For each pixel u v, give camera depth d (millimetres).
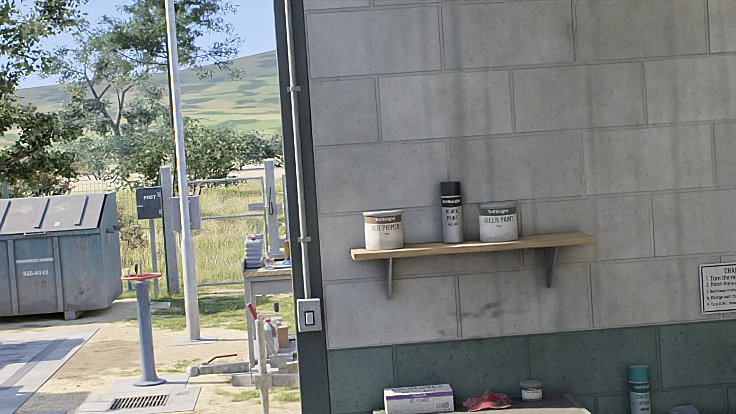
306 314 4127
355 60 4154
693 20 4221
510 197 4209
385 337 4204
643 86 4225
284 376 7342
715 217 4259
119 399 9350
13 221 14294
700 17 4222
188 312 11939
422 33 4164
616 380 4264
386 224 4016
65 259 14126
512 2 4179
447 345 4220
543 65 4199
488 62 4183
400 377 4214
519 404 4091
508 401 4091
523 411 3986
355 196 4175
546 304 4235
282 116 4146
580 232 4201
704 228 4259
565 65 4204
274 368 7559
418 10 4159
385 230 4016
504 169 4204
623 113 4221
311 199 4165
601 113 4216
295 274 4174
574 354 4250
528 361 4243
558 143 4212
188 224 11921
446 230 4123
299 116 4150
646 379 4176
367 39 4153
